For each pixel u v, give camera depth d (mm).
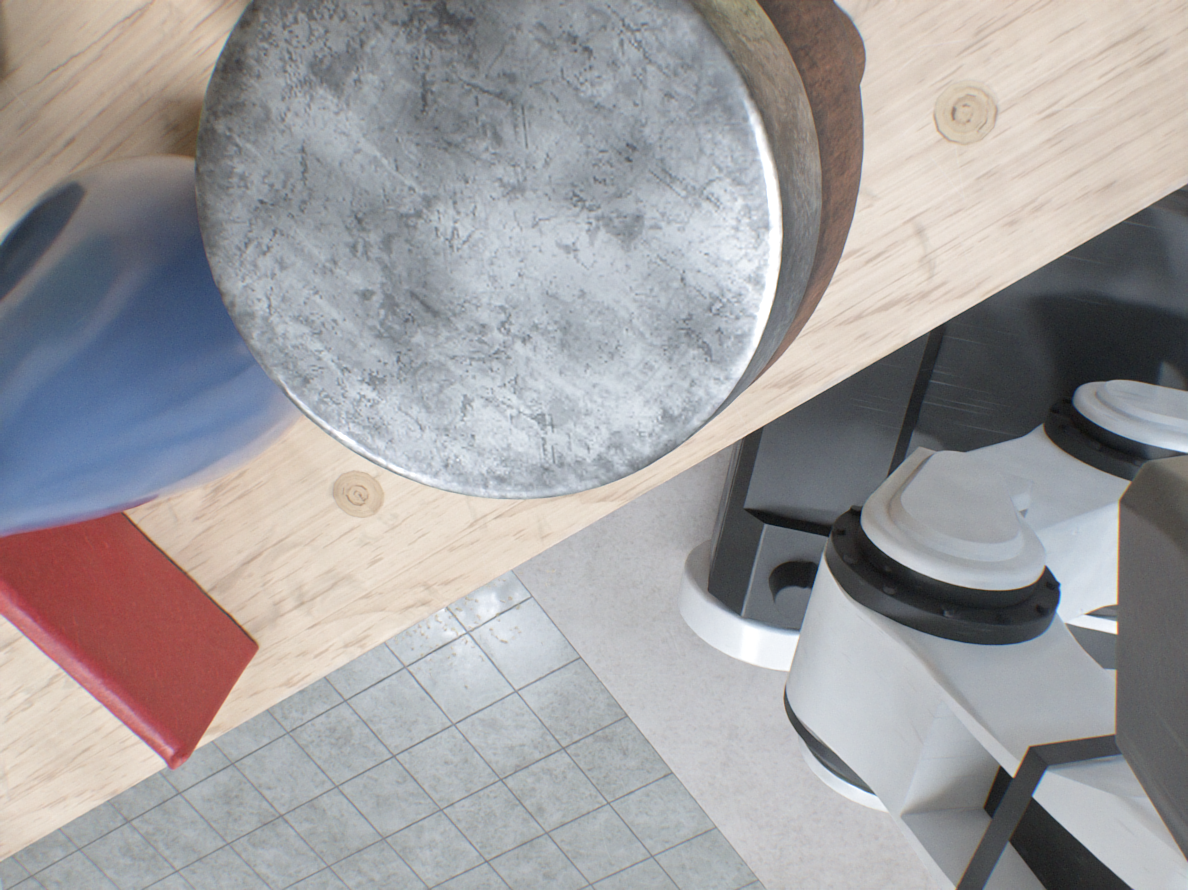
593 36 204
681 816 1605
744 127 205
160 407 302
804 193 220
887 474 1168
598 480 238
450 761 1614
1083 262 1088
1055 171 375
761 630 1246
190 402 311
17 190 417
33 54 398
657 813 1608
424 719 1591
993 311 1115
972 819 722
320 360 239
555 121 211
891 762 724
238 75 219
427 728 1596
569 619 1503
